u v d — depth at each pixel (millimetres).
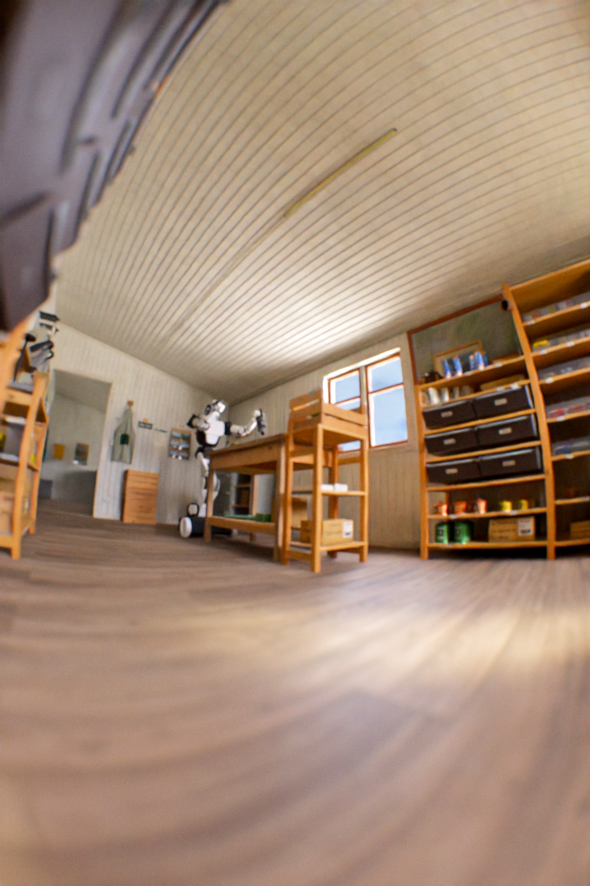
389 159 1483
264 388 4716
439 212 1744
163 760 219
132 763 198
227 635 699
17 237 331
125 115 441
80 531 2189
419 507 2465
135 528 3138
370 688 437
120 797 133
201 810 145
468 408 1789
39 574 867
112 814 103
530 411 1482
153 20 168
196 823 123
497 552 1737
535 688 294
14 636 402
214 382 4893
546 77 549
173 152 1602
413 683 432
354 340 3352
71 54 114
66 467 6624
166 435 4679
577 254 1541
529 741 177
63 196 453
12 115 135
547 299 1628
